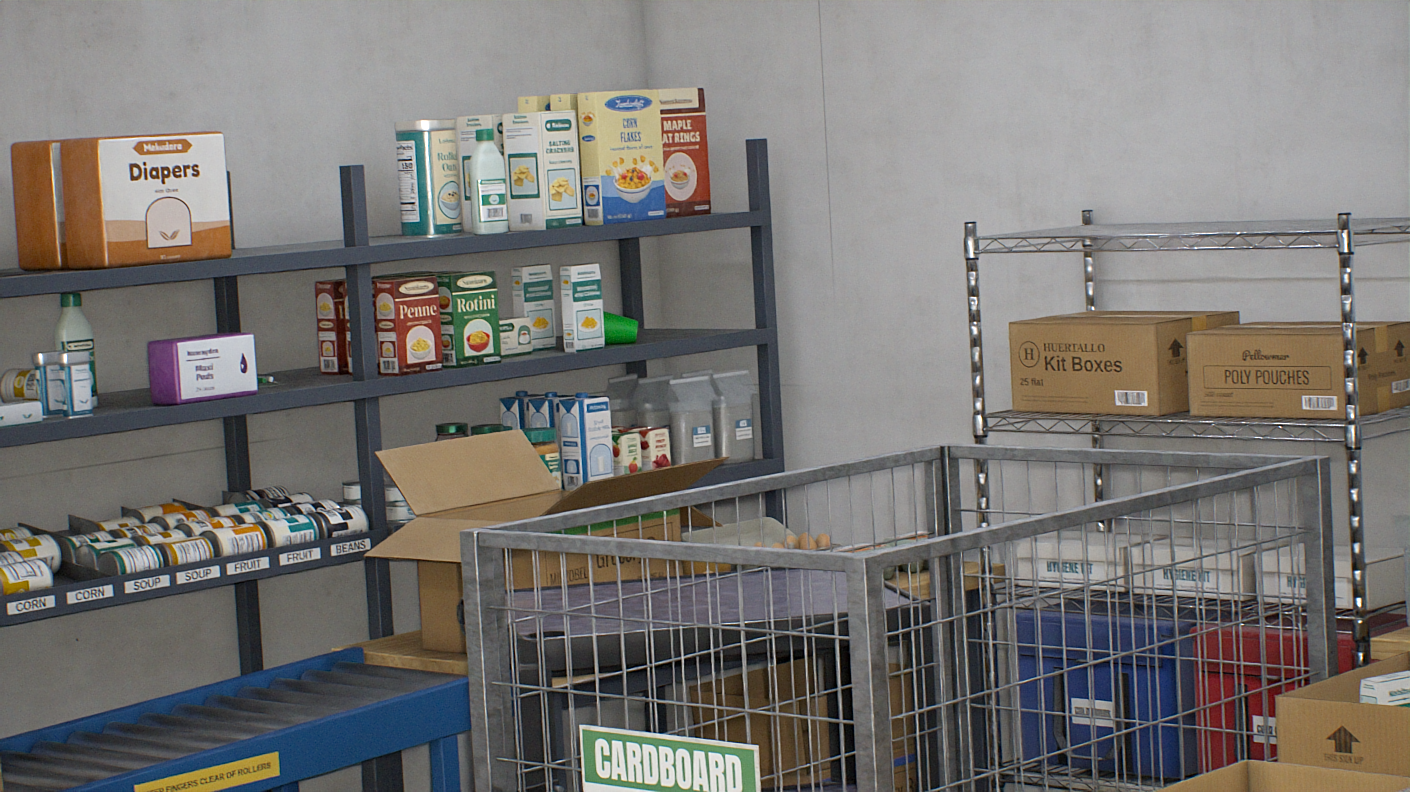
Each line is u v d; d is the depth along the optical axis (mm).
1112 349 6243
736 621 4980
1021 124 6802
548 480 6400
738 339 7059
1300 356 5982
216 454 6579
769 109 7267
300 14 6726
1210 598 6206
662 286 7542
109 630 6387
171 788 5237
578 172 6724
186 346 5950
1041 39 6746
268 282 6674
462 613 5370
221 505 6239
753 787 3899
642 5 7491
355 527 6247
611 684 6005
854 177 7121
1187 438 6601
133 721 5728
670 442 7098
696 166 7117
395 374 6362
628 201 6831
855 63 7087
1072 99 6708
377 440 6308
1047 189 6774
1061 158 6742
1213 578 6173
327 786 6815
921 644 4885
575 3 7327
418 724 5638
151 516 6167
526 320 6748
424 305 6403
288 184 6709
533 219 6676
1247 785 4134
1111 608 6461
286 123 6703
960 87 6900
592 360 6722
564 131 6690
